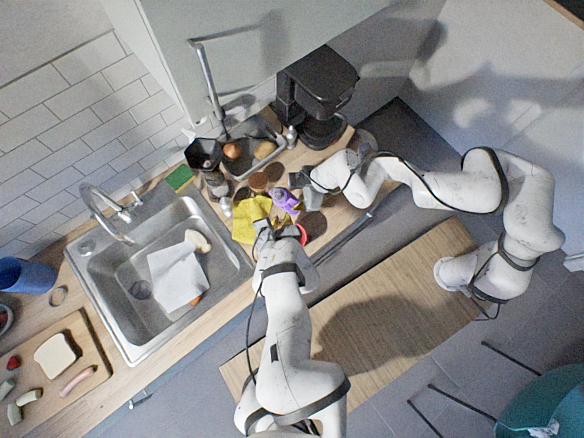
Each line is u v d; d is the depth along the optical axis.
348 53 1.462
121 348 1.025
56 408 0.949
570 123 1.606
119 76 0.803
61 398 0.958
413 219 2.158
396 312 1.111
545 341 1.915
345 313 1.106
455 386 1.826
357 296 1.126
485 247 0.909
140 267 1.284
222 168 1.249
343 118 1.149
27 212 0.951
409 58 1.987
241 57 0.569
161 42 0.445
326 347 1.069
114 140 0.957
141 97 0.898
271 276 0.623
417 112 2.348
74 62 0.705
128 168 1.094
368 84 1.891
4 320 1.022
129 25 0.527
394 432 1.745
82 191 0.826
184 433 1.724
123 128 0.943
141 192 1.209
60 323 1.029
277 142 1.255
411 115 2.403
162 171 1.234
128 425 1.730
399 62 1.933
